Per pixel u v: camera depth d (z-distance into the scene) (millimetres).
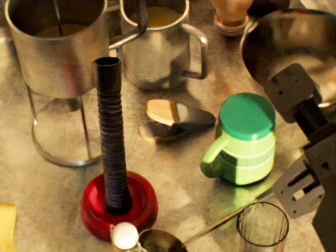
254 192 1069
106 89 906
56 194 1073
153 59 1135
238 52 1244
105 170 979
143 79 1172
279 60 1210
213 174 1050
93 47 955
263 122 1007
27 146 1128
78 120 1154
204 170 1029
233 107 1024
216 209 1052
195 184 1080
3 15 1232
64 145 1124
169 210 1053
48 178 1091
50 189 1078
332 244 605
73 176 1092
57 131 1141
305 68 1207
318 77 1197
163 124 1139
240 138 1001
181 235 1027
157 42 1109
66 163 1101
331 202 624
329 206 624
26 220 1046
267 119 1010
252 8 1312
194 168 1097
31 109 1124
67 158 1108
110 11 1313
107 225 1009
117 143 945
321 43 1201
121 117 936
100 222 1012
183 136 1135
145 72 1158
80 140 1129
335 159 643
